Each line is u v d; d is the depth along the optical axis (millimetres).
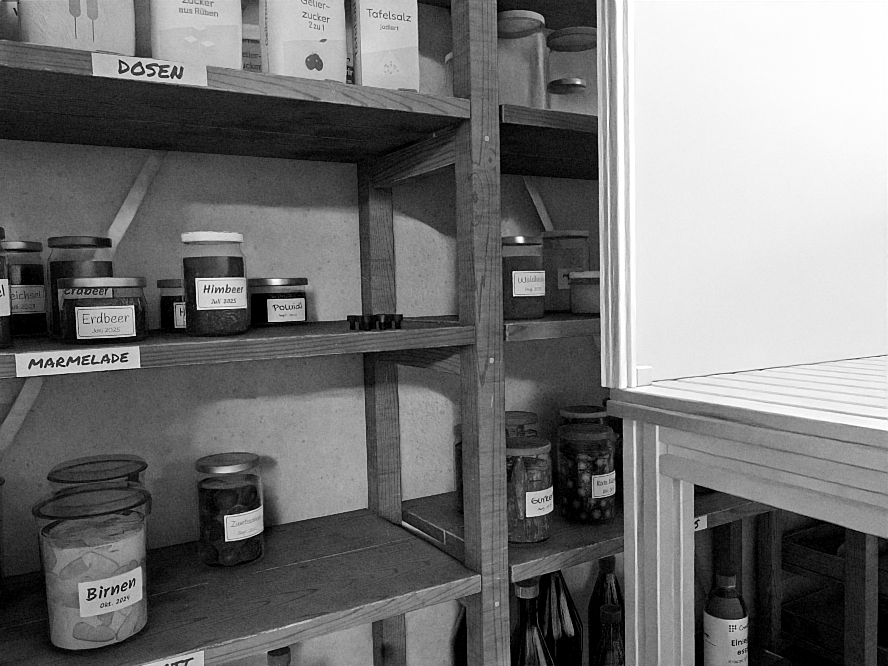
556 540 1060
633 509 656
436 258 1313
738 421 544
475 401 937
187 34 787
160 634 798
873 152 844
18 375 670
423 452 1316
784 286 779
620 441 1390
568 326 1000
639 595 661
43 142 993
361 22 886
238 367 1140
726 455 562
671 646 644
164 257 1078
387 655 1229
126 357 716
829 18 796
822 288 810
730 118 729
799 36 774
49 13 712
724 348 739
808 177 791
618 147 636
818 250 804
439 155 996
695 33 701
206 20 794
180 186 1085
